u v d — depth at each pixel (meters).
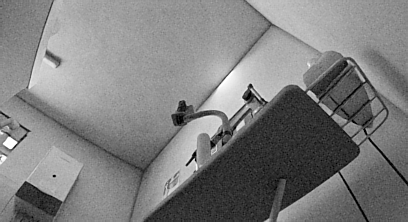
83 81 2.200
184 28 1.910
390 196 0.443
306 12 0.598
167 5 1.801
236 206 0.641
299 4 0.581
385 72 0.423
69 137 2.480
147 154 2.731
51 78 2.180
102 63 2.092
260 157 0.526
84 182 2.199
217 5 1.796
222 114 0.768
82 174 2.254
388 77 0.429
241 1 1.770
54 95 2.297
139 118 2.437
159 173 2.260
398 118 0.528
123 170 2.691
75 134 2.576
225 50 2.012
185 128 2.356
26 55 0.392
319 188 0.661
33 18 0.342
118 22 1.877
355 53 0.523
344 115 0.470
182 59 2.067
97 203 2.122
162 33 1.936
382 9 0.235
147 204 2.035
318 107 0.450
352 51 0.533
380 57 0.382
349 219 0.509
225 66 2.096
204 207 0.645
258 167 0.545
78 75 2.162
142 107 2.359
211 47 2.000
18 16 0.296
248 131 0.485
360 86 0.424
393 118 0.544
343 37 0.501
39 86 2.235
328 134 0.487
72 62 2.083
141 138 2.592
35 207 1.445
